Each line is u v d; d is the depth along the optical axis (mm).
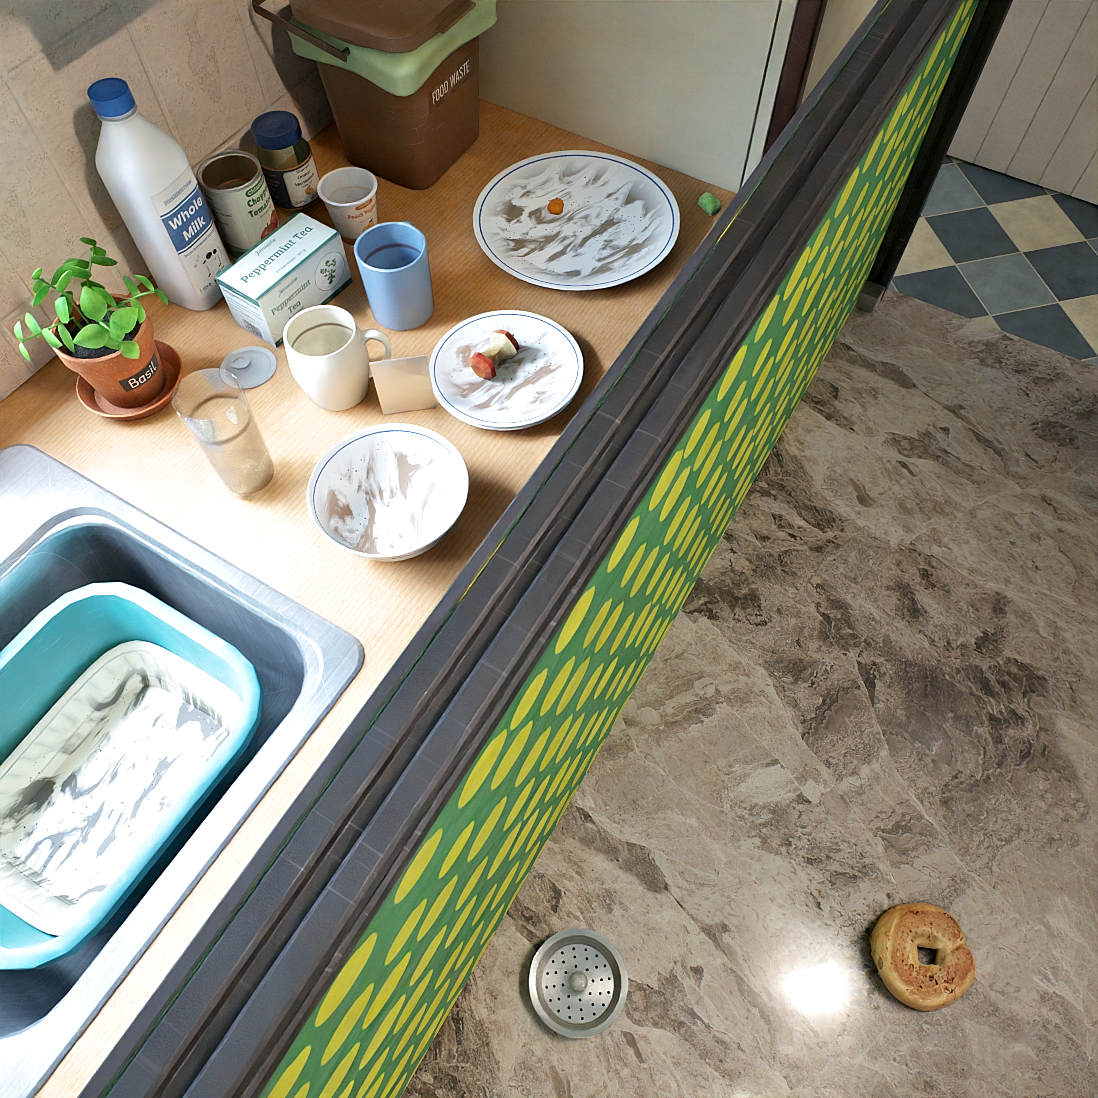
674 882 843
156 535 893
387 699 289
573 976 774
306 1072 419
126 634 957
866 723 921
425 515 898
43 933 815
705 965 806
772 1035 777
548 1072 764
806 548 1029
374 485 911
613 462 345
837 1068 764
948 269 2374
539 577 311
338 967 271
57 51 861
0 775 891
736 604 992
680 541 739
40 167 900
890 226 1135
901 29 494
